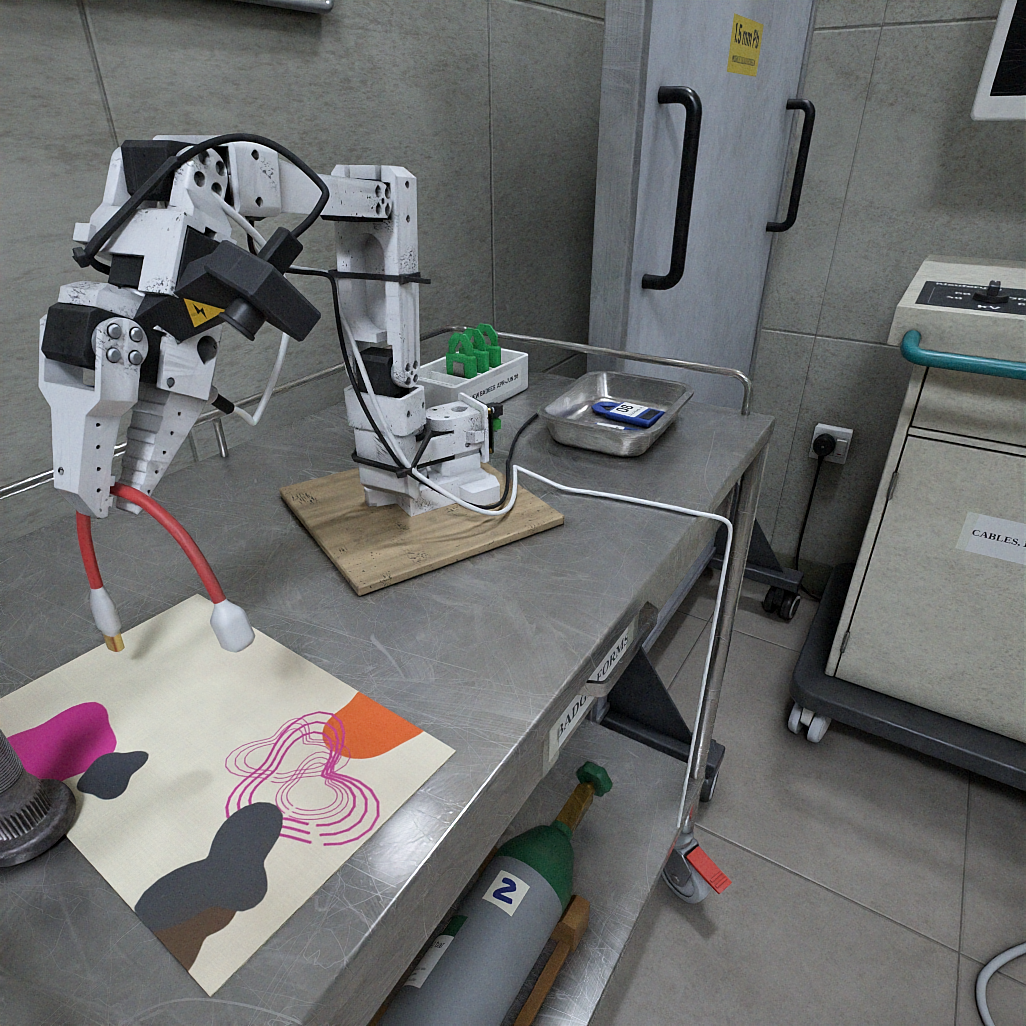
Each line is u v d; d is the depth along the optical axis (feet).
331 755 1.189
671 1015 3.306
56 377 1.013
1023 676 3.845
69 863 1.022
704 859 3.611
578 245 4.522
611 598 1.584
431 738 1.220
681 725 4.127
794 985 3.418
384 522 1.834
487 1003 2.289
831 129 4.713
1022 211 4.362
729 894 3.822
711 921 3.694
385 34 2.727
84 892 0.983
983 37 4.123
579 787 3.112
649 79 2.639
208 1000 0.861
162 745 1.210
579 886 2.986
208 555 1.750
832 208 4.905
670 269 3.010
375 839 1.054
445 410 1.880
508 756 1.192
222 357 2.482
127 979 0.883
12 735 1.231
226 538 1.822
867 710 4.242
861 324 5.116
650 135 2.775
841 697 4.338
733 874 3.924
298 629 1.492
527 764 1.522
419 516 1.861
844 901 3.785
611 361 3.058
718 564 5.922
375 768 1.164
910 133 4.496
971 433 3.485
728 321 4.492
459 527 1.810
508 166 3.645
